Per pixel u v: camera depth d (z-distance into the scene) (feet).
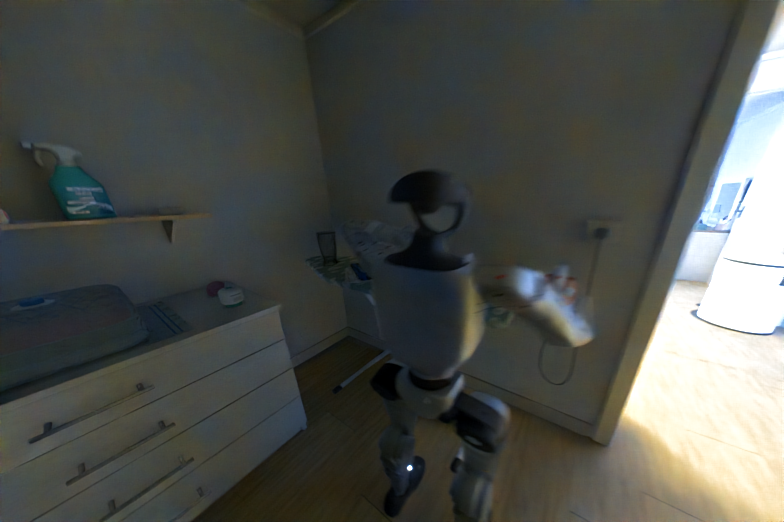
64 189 2.108
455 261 1.296
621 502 2.582
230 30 3.138
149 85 2.668
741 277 5.418
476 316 1.324
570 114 2.371
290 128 3.960
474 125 2.885
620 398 2.886
